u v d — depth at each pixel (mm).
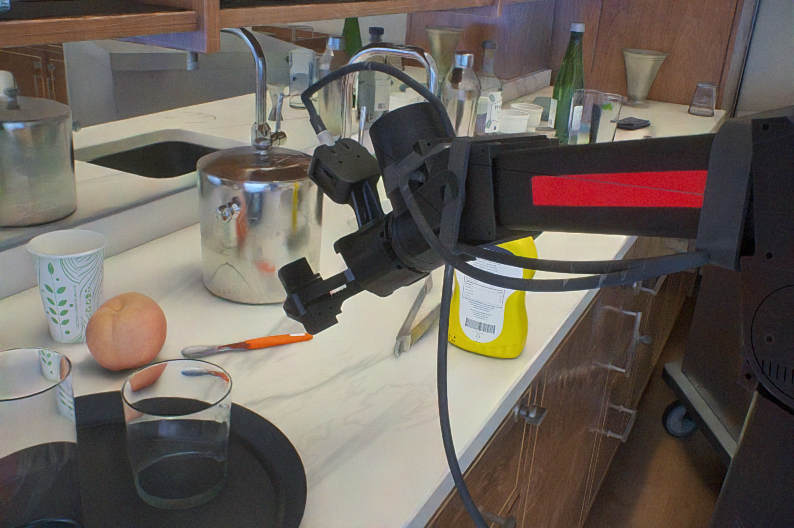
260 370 828
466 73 1641
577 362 1261
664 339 2673
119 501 619
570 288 391
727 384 2086
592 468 1739
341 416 758
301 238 961
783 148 300
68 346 849
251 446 697
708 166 346
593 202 412
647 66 2413
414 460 701
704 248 351
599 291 1293
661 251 1975
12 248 939
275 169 929
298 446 709
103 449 679
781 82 2992
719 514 371
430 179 519
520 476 1068
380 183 1505
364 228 624
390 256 595
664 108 2499
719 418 2122
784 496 340
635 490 2143
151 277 1031
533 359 894
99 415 720
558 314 1007
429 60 1287
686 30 2536
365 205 629
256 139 963
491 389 823
